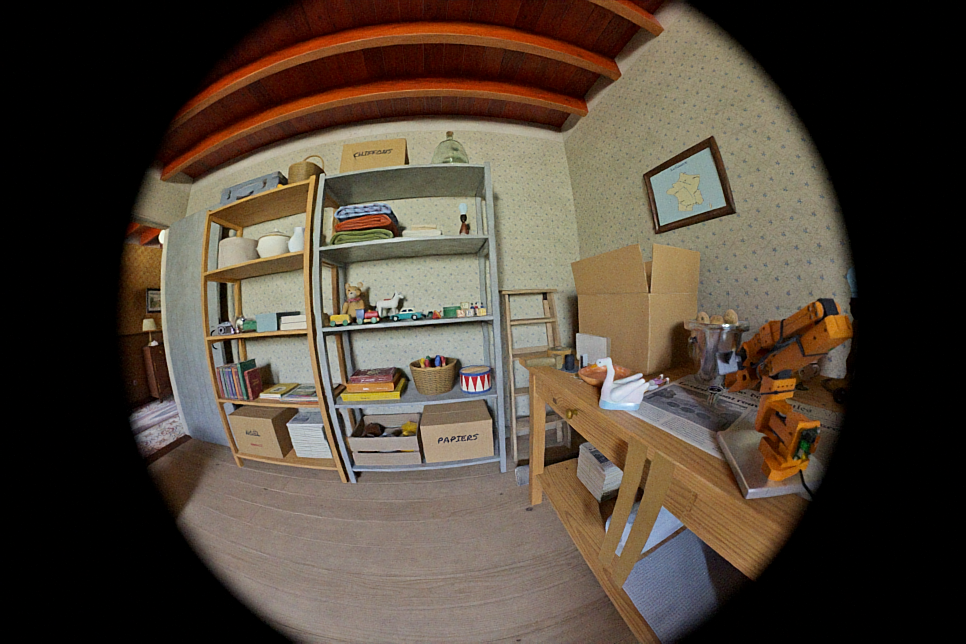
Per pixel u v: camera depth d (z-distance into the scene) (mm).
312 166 1056
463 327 1637
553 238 1721
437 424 1271
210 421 1073
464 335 1641
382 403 1170
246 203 940
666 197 876
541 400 974
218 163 1054
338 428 1116
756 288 519
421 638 330
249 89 611
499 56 941
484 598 512
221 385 954
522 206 1661
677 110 639
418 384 1297
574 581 540
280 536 601
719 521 169
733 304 627
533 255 1699
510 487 1173
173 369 942
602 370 709
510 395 1486
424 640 324
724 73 329
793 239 340
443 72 1050
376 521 877
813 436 83
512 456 1450
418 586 551
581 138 1445
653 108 764
